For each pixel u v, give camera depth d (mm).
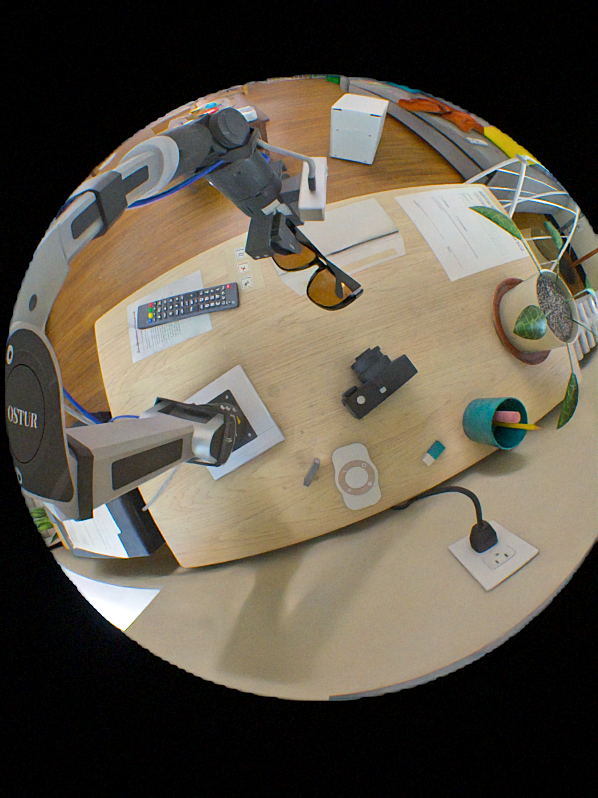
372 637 186
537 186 719
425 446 456
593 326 571
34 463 51
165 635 209
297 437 458
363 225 471
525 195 866
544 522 216
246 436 442
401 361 398
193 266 472
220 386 450
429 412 459
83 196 57
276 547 448
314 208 235
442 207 478
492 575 191
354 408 395
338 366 463
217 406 373
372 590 273
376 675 118
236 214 1244
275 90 1351
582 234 894
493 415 387
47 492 57
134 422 212
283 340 465
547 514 225
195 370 463
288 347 464
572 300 341
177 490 453
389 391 396
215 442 280
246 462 446
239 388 450
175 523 450
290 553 454
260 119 845
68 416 1196
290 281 469
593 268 990
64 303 1232
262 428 447
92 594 371
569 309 353
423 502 453
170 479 450
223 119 124
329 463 455
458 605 181
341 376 462
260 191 234
